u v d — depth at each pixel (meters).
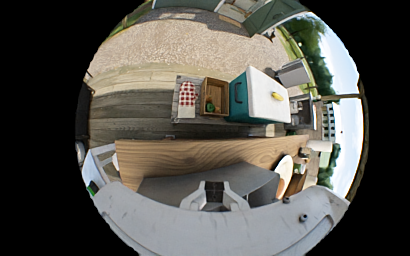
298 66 1.276
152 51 0.698
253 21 1.191
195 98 0.710
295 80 1.565
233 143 0.226
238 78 0.640
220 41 1.181
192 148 0.180
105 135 0.451
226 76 1.220
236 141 0.230
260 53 1.703
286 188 0.370
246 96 0.574
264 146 0.283
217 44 1.154
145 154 0.135
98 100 0.322
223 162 0.213
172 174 0.159
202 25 0.999
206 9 0.957
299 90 3.064
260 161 0.275
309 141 0.589
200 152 0.188
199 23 0.966
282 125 1.924
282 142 0.345
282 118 0.679
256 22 1.148
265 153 0.286
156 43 0.696
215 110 0.747
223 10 1.236
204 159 0.192
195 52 0.995
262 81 0.565
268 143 0.293
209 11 1.030
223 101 0.794
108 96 0.445
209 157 0.197
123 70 0.520
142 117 0.744
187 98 0.672
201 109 0.700
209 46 1.089
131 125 0.673
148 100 0.768
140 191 0.082
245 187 0.120
